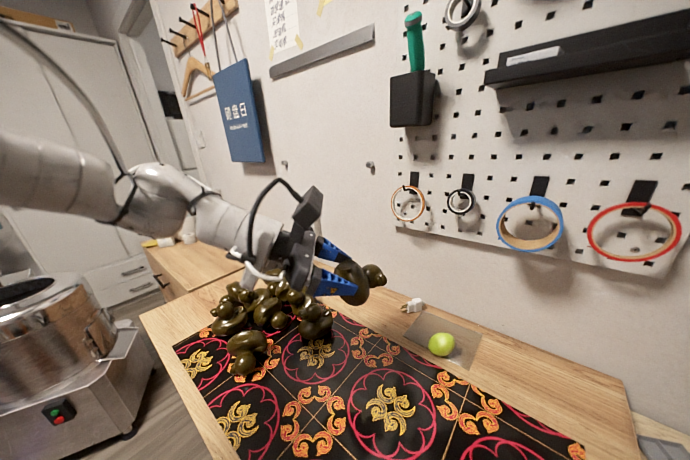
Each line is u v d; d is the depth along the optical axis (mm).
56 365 915
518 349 516
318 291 319
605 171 365
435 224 573
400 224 638
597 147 363
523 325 538
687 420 413
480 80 428
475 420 393
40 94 1502
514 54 385
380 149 626
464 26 391
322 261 962
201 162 1432
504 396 426
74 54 1582
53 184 220
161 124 1886
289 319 629
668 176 329
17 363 841
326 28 612
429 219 579
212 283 840
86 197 243
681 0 281
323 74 664
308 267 313
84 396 949
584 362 484
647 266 370
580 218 401
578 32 338
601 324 446
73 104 1624
